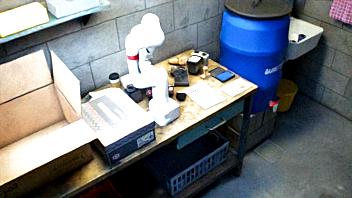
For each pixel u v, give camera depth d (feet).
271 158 7.935
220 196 7.094
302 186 7.166
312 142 8.324
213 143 7.301
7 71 4.245
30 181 3.948
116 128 4.417
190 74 6.266
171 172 6.883
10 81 4.329
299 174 7.466
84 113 4.717
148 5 5.808
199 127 5.248
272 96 7.304
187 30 6.780
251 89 5.773
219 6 7.037
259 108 7.337
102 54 5.708
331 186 7.089
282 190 7.118
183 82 5.884
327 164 7.654
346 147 8.080
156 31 4.365
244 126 6.455
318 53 8.998
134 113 4.673
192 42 7.067
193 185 6.600
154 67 6.412
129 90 5.385
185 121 5.125
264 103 7.280
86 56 5.511
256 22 6.028
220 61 7.316
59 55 5.159
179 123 5.091
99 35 5.467
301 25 8.654
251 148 8.278
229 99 5.554
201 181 6.677
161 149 7.502
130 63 4.460
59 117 5.152
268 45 6.244
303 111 9.410
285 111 9.451
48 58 5.054
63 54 5.198
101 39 5.535
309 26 8.451
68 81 4.096
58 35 4.969
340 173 7.382
